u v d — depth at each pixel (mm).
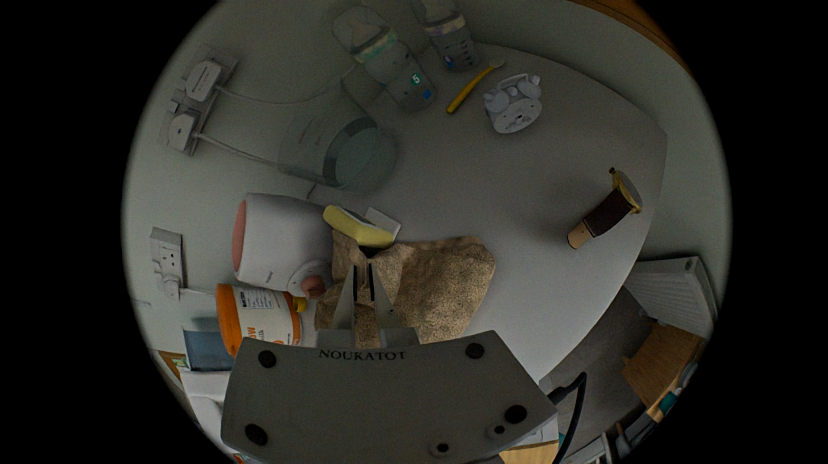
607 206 96
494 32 220
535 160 181
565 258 153
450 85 246
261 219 160
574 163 161
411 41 278
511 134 196
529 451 161
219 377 118
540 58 190
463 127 224
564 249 155
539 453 146
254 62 129
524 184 183
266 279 170
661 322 306
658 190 105
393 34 146
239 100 151
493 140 205
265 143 232
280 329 248
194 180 146
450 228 208
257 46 113
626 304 592
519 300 165
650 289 318
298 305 270
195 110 83
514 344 157
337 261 154
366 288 130
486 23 207
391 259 163
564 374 661
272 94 190
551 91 180
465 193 208
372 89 312
